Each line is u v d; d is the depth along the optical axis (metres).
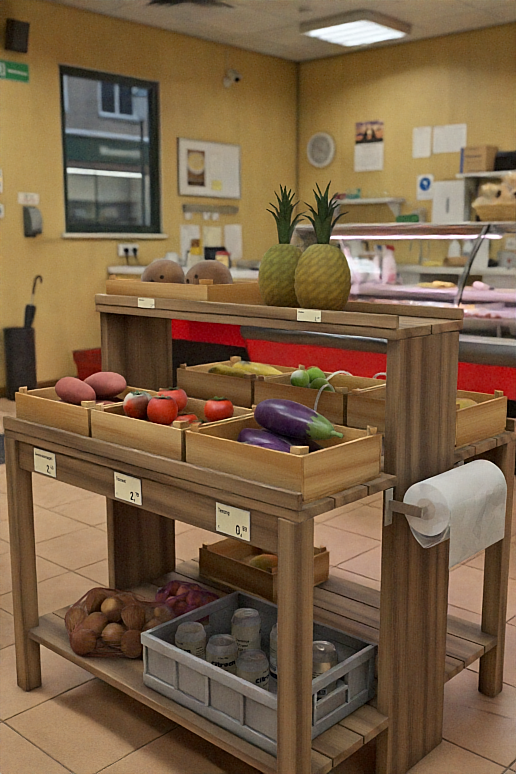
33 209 5.853
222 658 1.683
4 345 5.733
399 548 1.613
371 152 7.334
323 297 1.691
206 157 7.030
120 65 6.291
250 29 6.589
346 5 5.914
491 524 1.631
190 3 6.245
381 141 7.251
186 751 1.812
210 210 7.136
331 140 7.579
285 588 1.403
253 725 1.565
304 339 4.381
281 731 1.453
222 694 1.614
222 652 1.684
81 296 6.274
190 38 6.766
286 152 7.785
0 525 3.248
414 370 1.577
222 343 5.704
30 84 5.756
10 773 1.736
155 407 1.695
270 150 7.621
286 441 1.600
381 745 1.681
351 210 7.561
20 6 5.634
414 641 1.699
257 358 4.721
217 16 6.208
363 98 7.325
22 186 5.802
